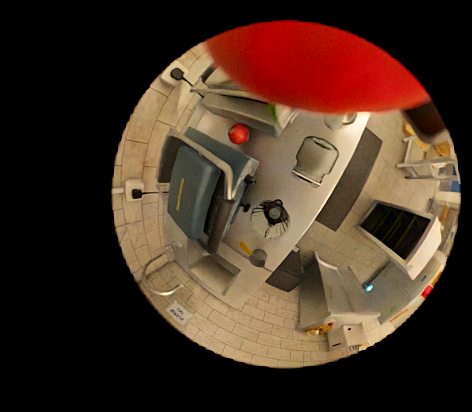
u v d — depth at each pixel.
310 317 0.517
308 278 0.992
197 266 0.556
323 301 0.572
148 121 0.128
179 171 0.162
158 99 0.114
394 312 0.410
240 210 0.363
